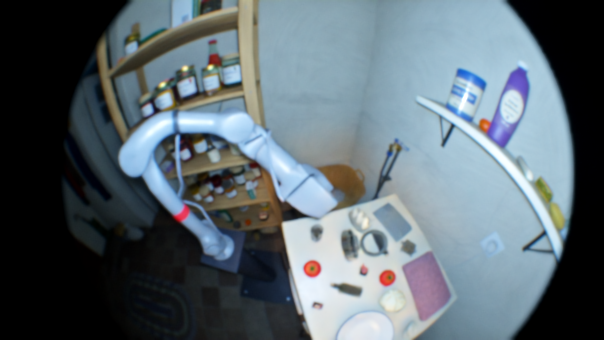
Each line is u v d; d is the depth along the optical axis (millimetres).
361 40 608
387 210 584
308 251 461
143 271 621
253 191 804
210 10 209
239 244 469
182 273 830
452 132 391
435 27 257
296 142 1007
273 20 439
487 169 272
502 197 215
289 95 764
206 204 779
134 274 516
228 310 724
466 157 352
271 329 679
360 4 431
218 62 443
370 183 1028
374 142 901
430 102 303
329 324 282
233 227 1025
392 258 439
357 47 639
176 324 413
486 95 213
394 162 710
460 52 230
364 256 451
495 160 238
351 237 436
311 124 942
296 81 717
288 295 909
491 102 204
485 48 131
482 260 254
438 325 338
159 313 394
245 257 520
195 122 197
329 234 512
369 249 470
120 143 622
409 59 462
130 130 276
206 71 505
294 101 799
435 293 286
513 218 163
